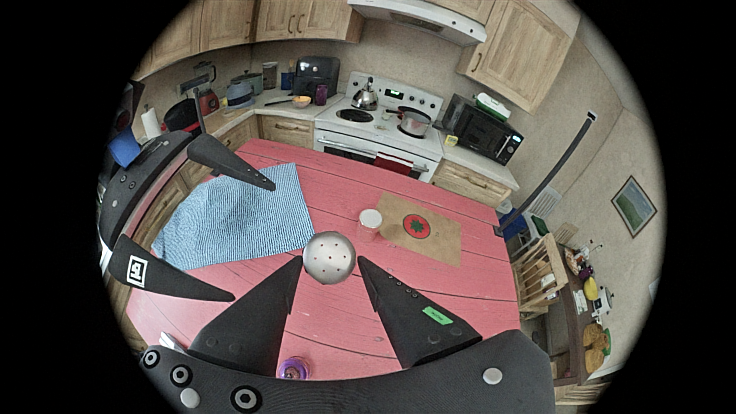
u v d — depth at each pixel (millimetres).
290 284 87
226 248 435
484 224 825
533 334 1179
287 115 886
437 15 508
